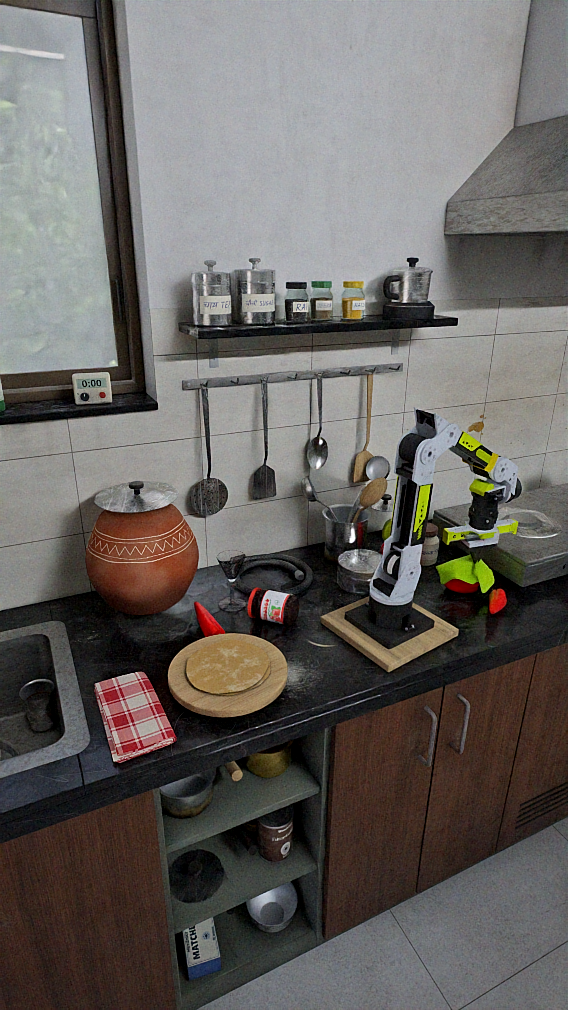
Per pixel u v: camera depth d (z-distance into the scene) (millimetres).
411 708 1254
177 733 1033
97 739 1019
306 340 1470
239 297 1268
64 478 1335
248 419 1479
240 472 1523
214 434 1454
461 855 1570
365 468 1654
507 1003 1389
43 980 1075
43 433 1281
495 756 1467
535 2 1400
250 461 1524
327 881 1352
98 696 1095
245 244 1330
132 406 1330
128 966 1160
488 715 1389
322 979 1431
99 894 1058
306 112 1285
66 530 1381
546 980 1433
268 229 1340
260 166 1284
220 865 1345
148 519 1214
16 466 1281
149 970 1191
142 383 1441
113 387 1415
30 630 1308
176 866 1341
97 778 944
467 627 1334
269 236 1346
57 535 1376
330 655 1237
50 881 999
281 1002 1387
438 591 1475
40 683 1314
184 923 1231
